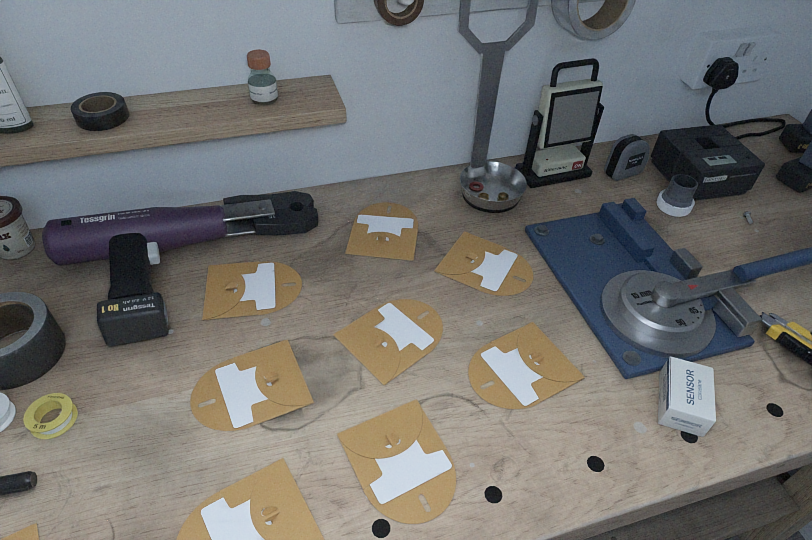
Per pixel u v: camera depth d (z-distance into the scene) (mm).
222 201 909
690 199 910
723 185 940
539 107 899
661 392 673
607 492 597
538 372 695
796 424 662
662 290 720
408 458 613
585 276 802
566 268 812
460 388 680
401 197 932
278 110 745
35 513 561
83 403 648
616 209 869
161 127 707
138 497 576
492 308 770
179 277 790
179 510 568
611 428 649
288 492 582
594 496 593
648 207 937
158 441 619
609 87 990
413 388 677
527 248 857
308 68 807
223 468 600
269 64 726
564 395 678
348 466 607
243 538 551
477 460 617
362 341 720
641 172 999
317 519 567
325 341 722
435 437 631
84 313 740
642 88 1014
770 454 634
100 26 693
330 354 708
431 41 834
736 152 948
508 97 942
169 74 756
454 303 774
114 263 730
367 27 791
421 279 804
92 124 689
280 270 805
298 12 750
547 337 736
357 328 734
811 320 775
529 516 576
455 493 590
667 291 718
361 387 676
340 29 782
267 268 806
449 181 967
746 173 932
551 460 620
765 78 1087
